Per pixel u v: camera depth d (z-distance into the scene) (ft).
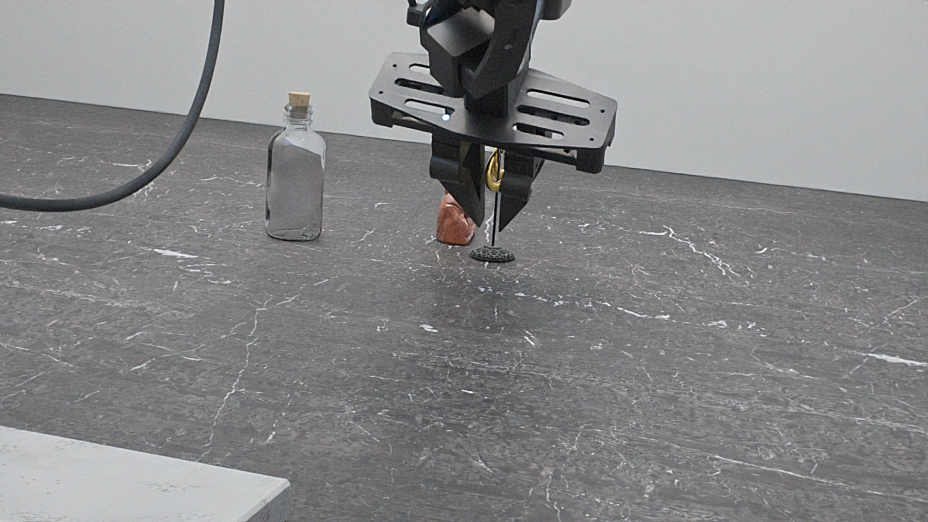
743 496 2.015
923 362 2.729
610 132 2.947
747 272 3.354
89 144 4.412
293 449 2.069
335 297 2.888
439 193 4.038
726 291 3.162
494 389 2.395
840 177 4.504
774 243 3.693
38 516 1.659
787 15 4.454
